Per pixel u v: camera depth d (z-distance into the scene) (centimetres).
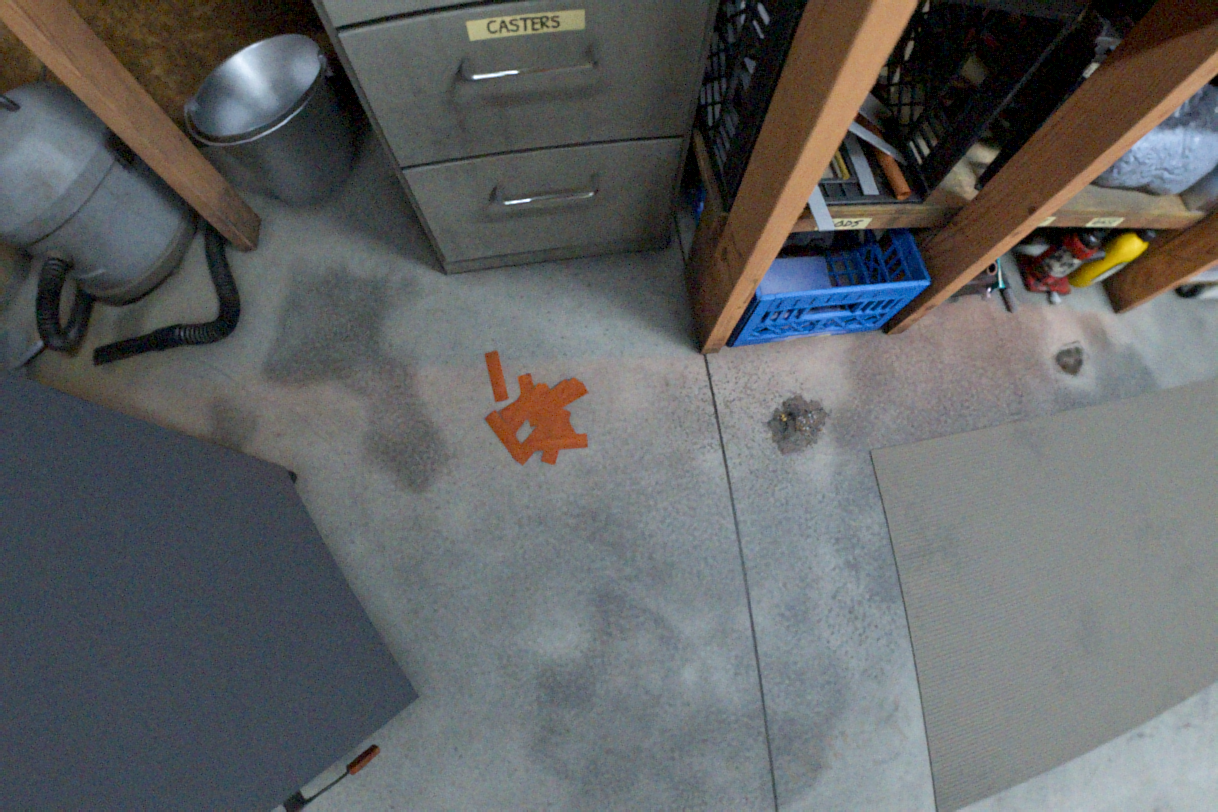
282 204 104.3
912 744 72.5
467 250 88.1
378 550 83.0
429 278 97.8
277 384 91.7
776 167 49.1
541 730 74.7
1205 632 74.2
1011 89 46.2
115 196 76.3
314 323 95.3
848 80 35.2
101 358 90.5
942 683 75.0
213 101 85.1
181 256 95.1
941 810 68.7
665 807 71.0
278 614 55.2
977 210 64.5
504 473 86.8
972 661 75.9
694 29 50.9
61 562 31.0
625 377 91.6
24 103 59.6
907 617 78.6
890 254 86.0
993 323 94.8
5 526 27.6
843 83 35.5
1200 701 70.5
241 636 46.5
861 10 29.8
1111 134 41.3
